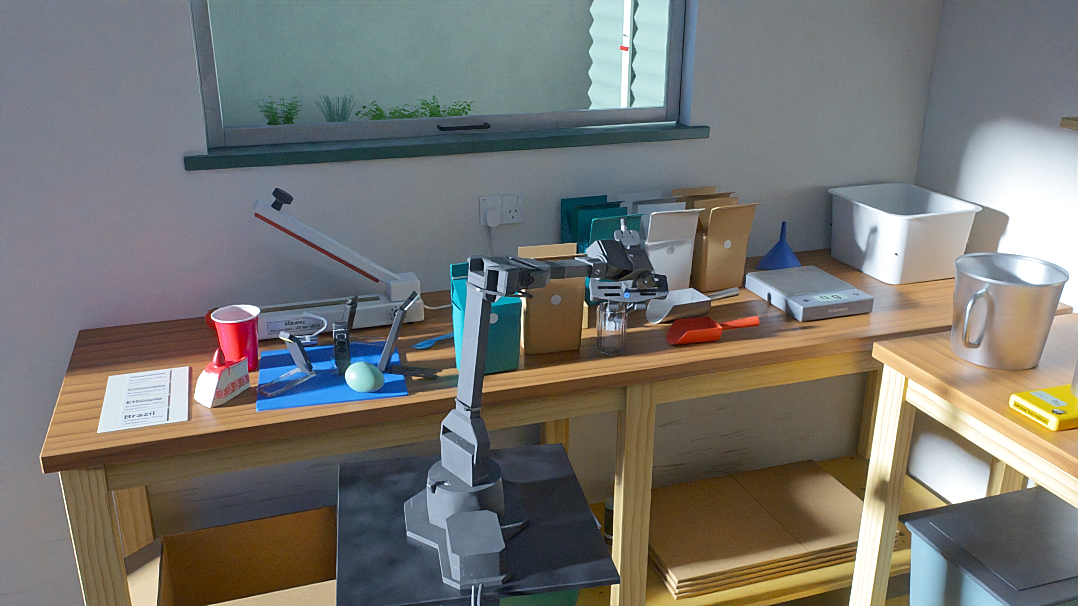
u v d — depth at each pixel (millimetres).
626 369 1933
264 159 2112
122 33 1955
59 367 2142
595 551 1501
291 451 1776
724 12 2375
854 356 2152
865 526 2211
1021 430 1707
